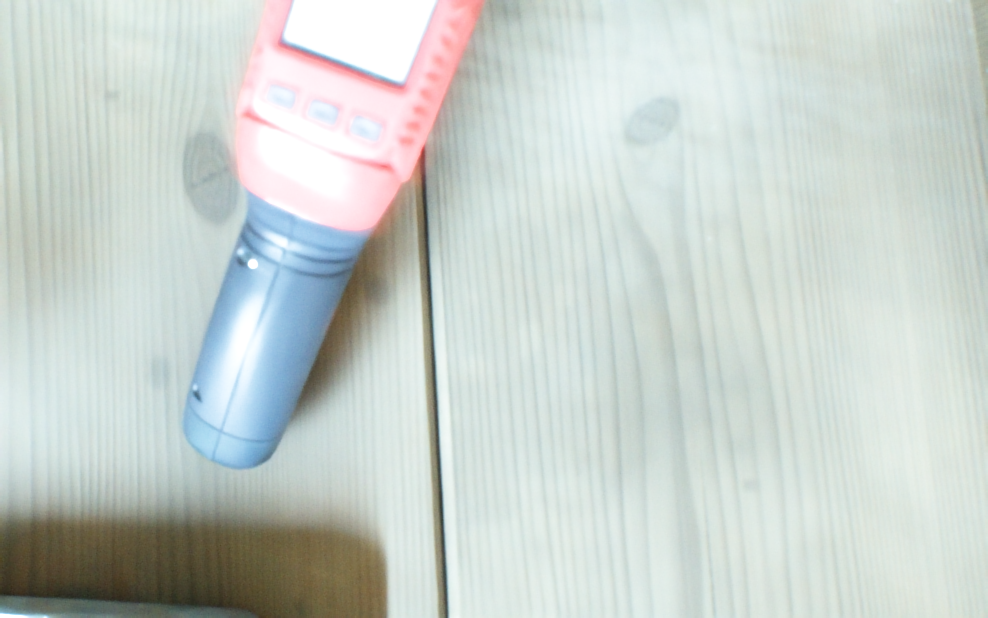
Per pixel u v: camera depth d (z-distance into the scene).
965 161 0.183
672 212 0.192
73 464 0.209
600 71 0.198
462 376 0.195
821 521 0.180
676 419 0.187
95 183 0.216
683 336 0.188
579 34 0.200
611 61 0.198
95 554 0.205
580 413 0.190
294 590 0.196
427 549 0.192
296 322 0.148
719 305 0.188
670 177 0.193
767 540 0.181
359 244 0.146
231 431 0.166
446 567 0.196
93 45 0.221
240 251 0.151
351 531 0.196
